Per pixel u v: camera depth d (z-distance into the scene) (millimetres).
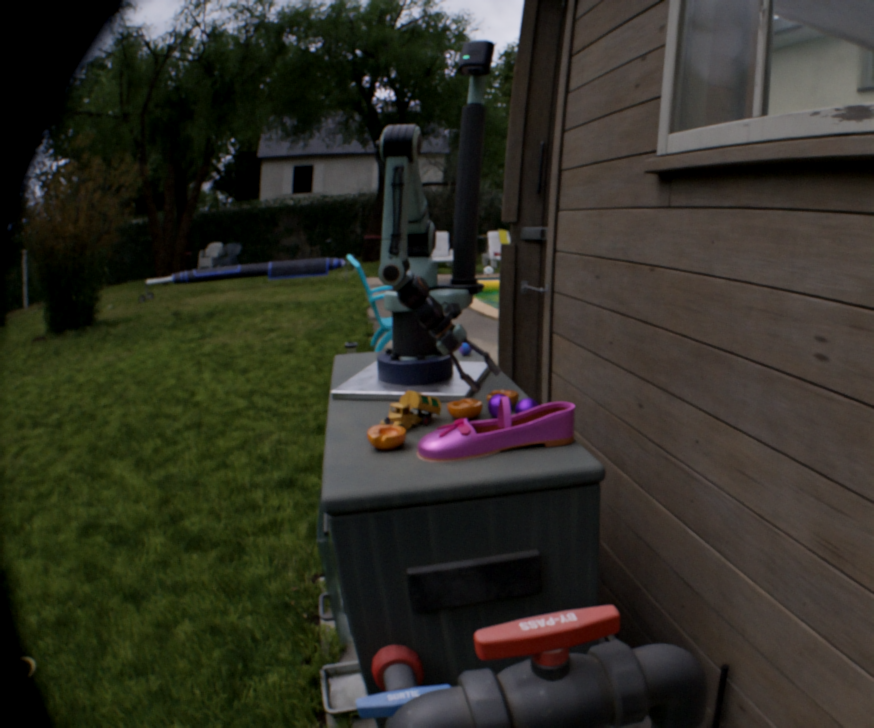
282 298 8456
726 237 1021
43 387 3181
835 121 733
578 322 1647
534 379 2099
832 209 798
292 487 2295
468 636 874
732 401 1051
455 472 827
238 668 1239
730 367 1048
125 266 14338
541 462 892
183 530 1803
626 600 1532
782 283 908
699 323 1119
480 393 1215
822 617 891
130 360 4104
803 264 863
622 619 1570
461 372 1075
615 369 1461
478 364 1385
